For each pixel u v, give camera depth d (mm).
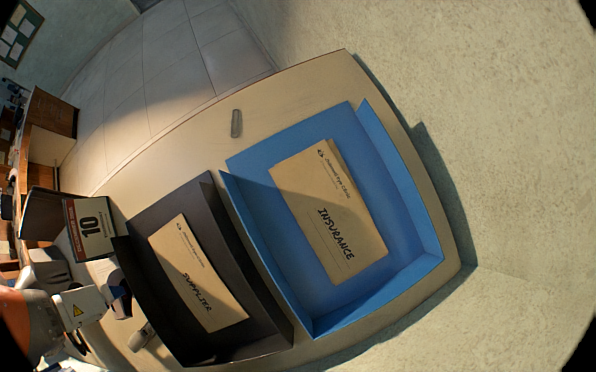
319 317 274
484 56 124
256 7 772
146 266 286
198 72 1202
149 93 1187
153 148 326
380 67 322
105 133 1146
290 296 253
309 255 293
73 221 200
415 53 225
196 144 326
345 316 245
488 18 88
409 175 256
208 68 1205
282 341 240
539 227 108
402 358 181
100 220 267
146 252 290
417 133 323
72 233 189
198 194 308
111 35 1329
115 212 305
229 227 282
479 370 72
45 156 833
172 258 287
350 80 344
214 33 1266
